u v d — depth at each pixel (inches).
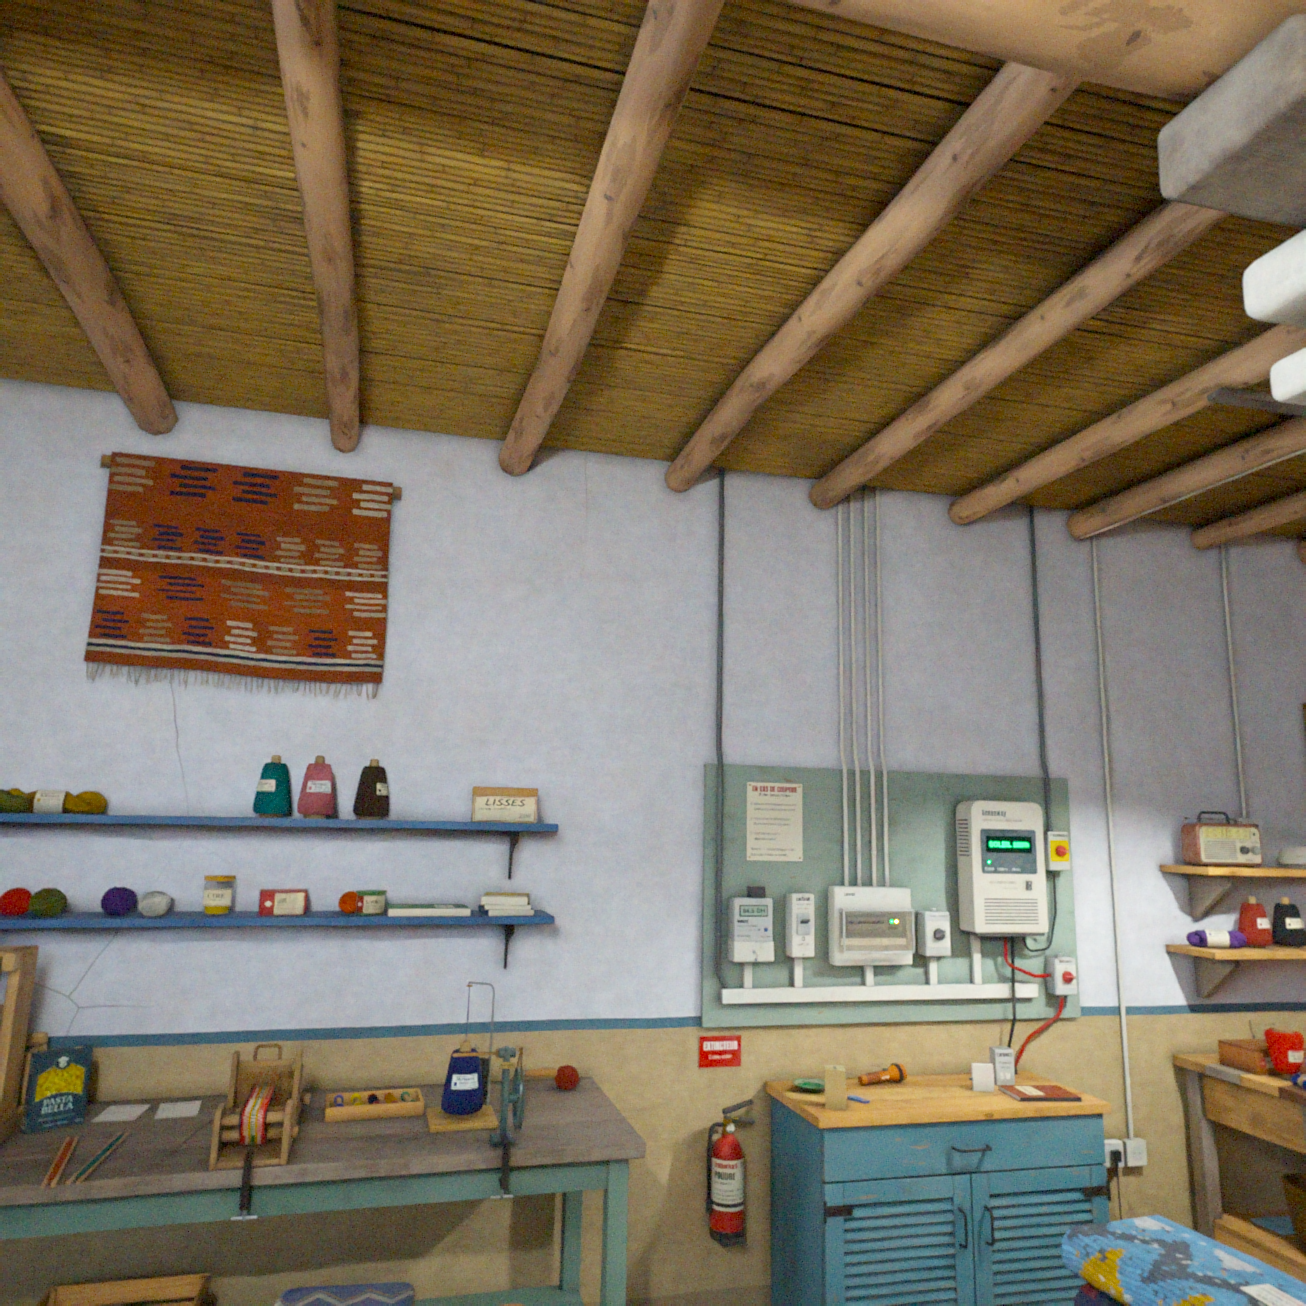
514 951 126.81
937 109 72.93
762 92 71.40
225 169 81.57
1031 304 99.35
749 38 66.74
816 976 136.14
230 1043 116.69
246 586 123.95
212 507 124.48
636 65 64.56
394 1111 107.73
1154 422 115.37
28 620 118.31
